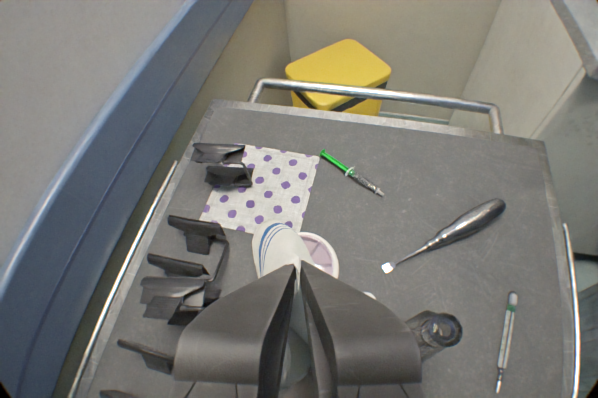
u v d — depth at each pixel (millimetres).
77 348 415
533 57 664
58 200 340
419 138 489
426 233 407
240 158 422
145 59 451
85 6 344
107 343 365
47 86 320
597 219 812
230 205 453
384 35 1114
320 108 970
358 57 1059
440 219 415
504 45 843
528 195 421
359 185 454
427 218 418
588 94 500
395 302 366
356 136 501
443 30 1035
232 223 437
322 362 99
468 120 1114
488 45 978
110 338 368
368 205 435
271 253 195
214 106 578
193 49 566
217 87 728
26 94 296
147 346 338
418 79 1243
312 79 1018
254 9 853
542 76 619
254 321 75
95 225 405
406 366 63
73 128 368
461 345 333
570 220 854
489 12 933
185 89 565
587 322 788
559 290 350
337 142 498
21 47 276
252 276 397
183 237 434
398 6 1005
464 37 1035
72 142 370
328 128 515
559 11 545
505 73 823
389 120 524
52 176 349
